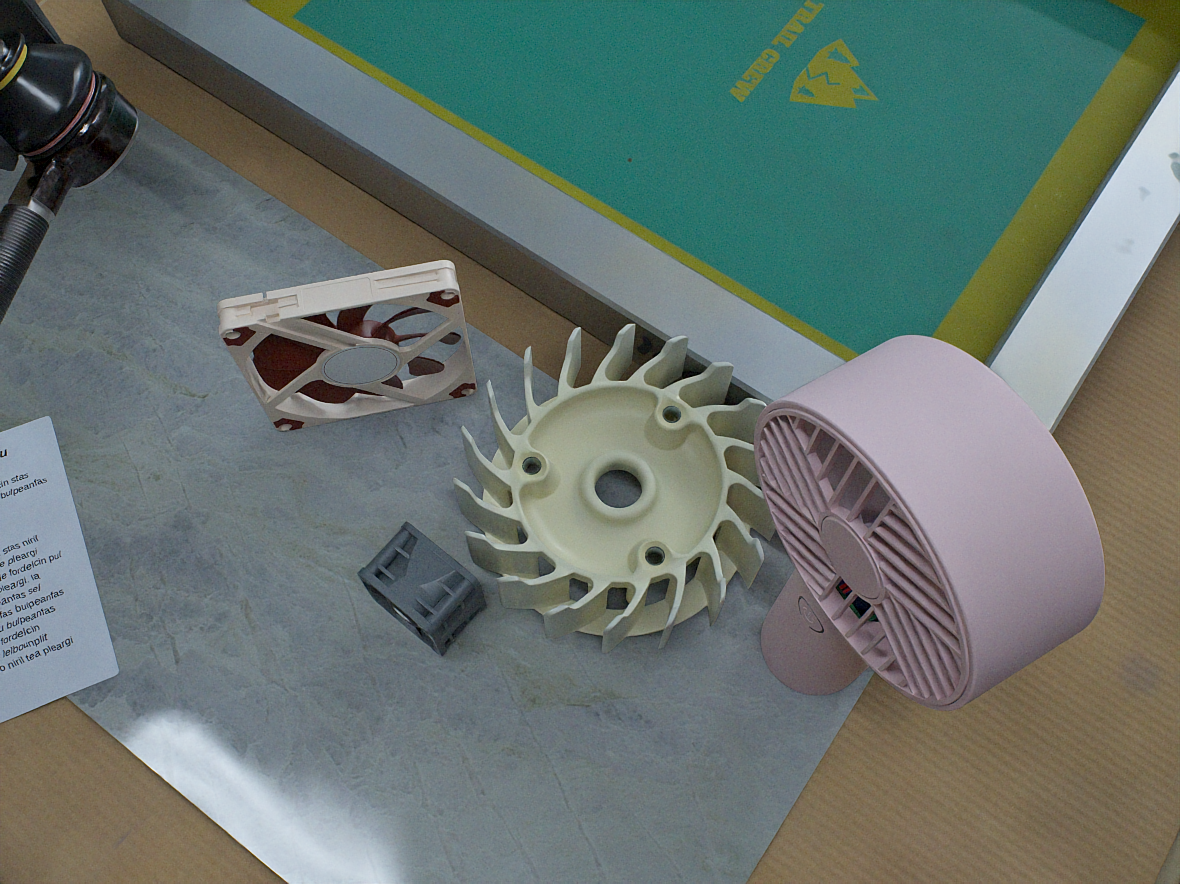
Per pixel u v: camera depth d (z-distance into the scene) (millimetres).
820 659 396
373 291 416
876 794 432
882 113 571
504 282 528
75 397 498
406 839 422
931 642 297
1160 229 499
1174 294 529
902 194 550
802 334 516
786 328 475
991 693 449
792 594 387
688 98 574
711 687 448
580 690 447
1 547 468
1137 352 516
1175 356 515
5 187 546
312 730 439
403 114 521
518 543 461
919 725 444
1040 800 432
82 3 598
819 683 425
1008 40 593
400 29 591
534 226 495
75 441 490
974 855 423
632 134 564
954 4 603
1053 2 605
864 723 444
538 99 572
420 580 423
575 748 437
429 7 598
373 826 424
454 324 442
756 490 438
